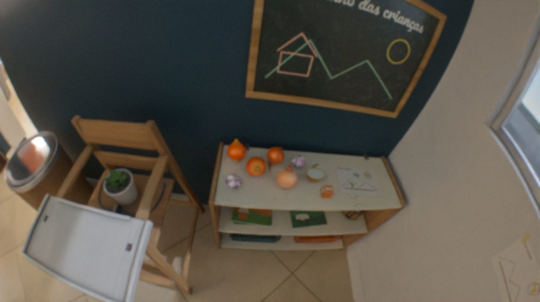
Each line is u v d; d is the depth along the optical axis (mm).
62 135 908
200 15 518
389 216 784
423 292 497
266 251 1165
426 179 658
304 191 745
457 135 516
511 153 300
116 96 725
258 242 1140
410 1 409
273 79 659
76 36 523
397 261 717
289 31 539
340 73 626
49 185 704
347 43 548
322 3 470
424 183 666
